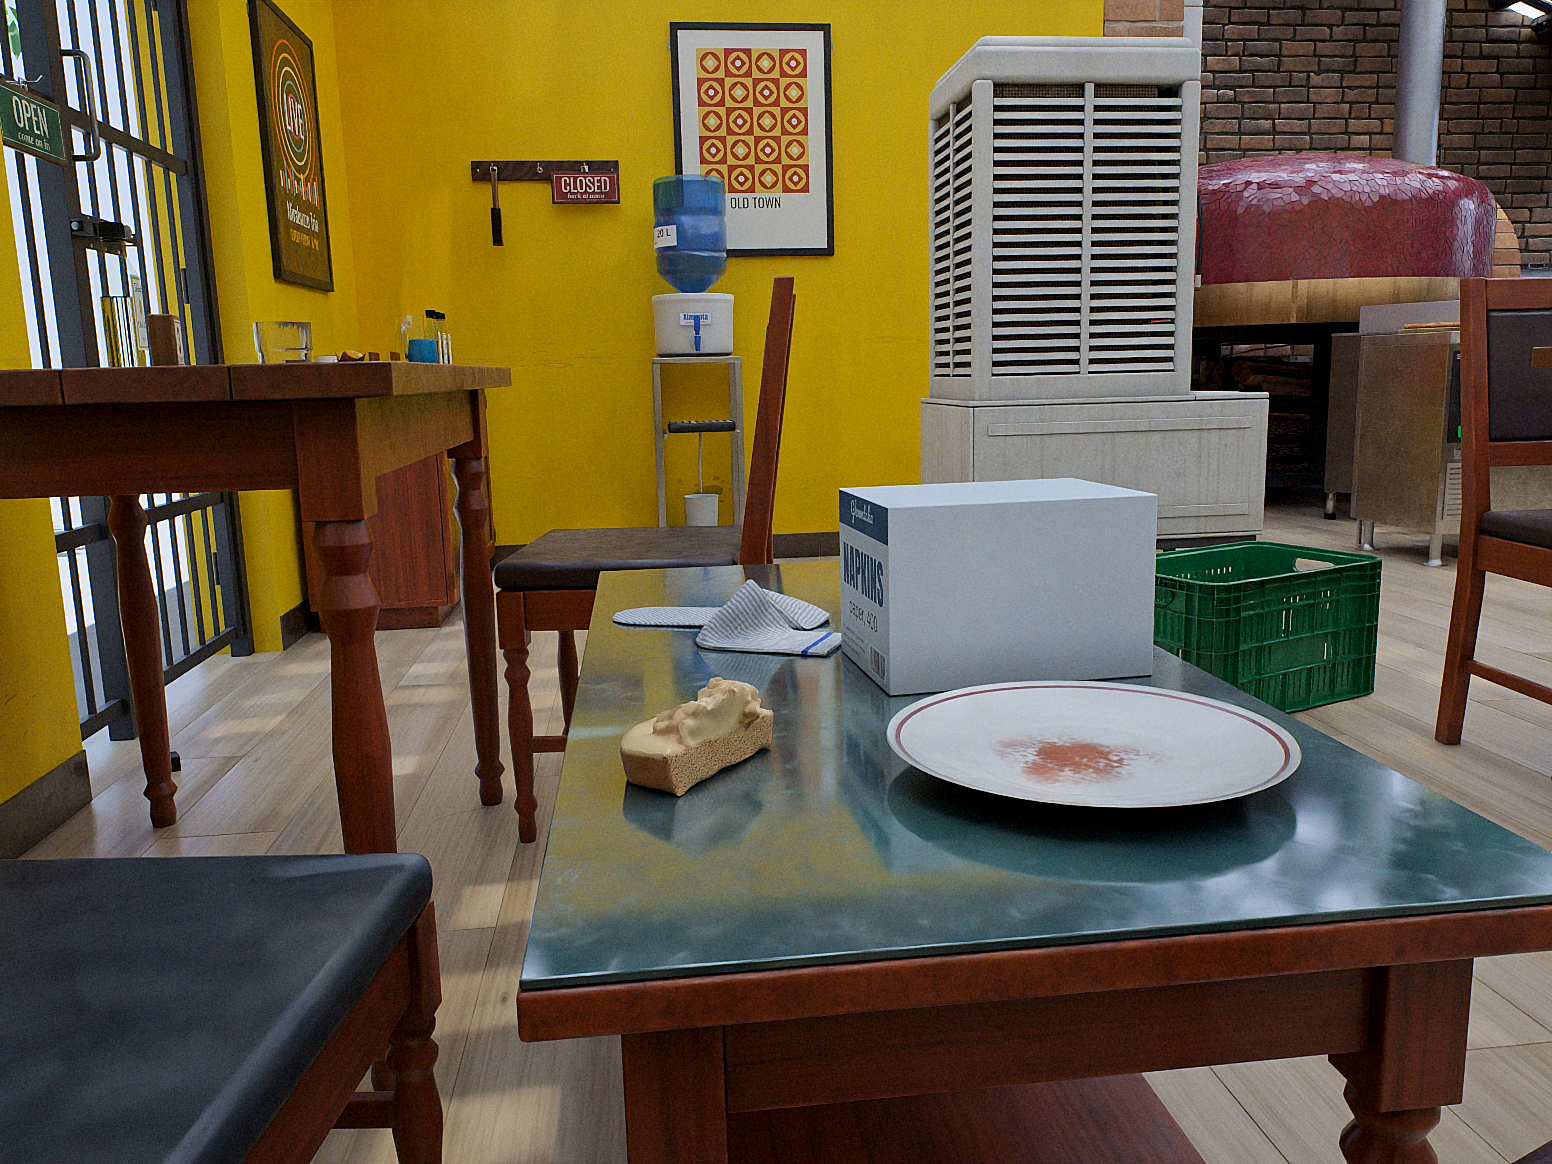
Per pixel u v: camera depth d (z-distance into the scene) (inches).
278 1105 25.32
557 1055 50.88
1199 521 124.62
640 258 174.54
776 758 32.69
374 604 44.72
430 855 72.66
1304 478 228.94
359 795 45.34
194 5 117.42
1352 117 295.77
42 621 78.26
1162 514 123.81
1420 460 163.35
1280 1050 25.71
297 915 31.65
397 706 106.08
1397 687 104.19
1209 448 123.39
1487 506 84.10
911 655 38.47
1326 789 29.30
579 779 31.38
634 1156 23.72
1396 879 24.16
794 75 172.06
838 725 35.58
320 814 80.00
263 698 109.91
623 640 47.71
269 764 90.79
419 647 129.31
